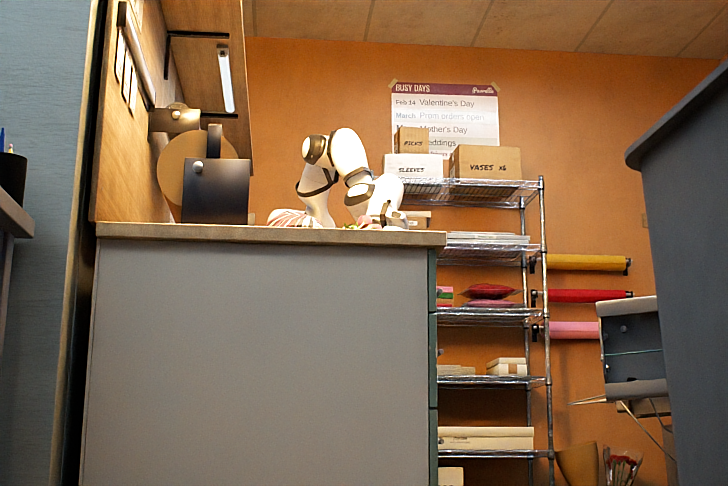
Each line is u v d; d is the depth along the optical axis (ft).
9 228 6.004
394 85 18.042
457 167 16.608
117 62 7.193
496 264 17.251
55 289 6.303
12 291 6.271
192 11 9.731
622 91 18.491
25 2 6.821
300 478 6.359
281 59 17.958
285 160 17.440
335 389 6.539
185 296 6.606
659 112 18.451
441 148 17.800
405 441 6.493
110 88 7.035
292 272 6.726
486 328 16.983
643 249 17.672
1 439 6.015
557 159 17.977
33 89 6.654
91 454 6.264
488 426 16.524
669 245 1.647
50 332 6.226
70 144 6.576
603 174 17.990
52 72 6.701
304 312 6.659
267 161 17.401
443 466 16.267
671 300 1.639
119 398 6.378
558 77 18.432
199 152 7.048
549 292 16.921
